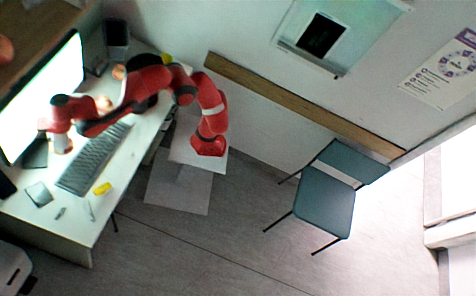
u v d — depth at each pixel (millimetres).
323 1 1437
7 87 1017
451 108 1750
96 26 1951
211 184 2555
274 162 2663
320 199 2263
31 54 1088
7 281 1581
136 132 1734
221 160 1977
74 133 1623
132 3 1833
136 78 1305
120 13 1916
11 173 1448
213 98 1536
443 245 2866
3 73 1026
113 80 1835
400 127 1963
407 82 1702
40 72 1245
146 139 1734
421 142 2008
